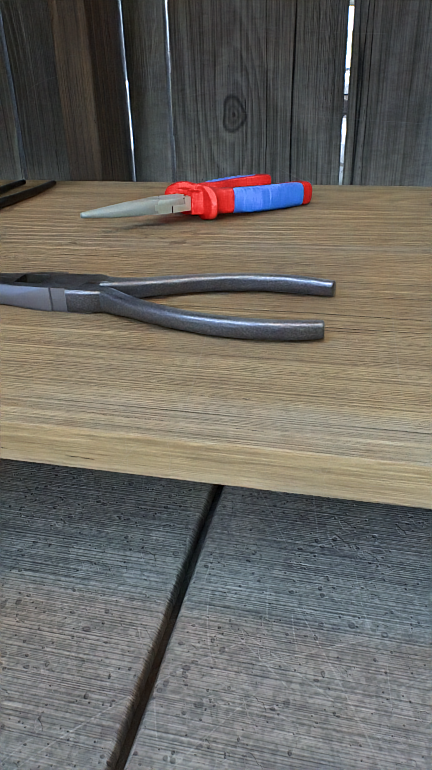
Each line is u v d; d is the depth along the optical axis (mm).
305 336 277
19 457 236
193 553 536
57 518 562
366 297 330
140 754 372
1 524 557
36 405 239
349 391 242
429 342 279
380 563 503
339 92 656
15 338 295
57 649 439
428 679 411
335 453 206
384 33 623
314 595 476
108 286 325
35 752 375
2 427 231
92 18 608
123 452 224
